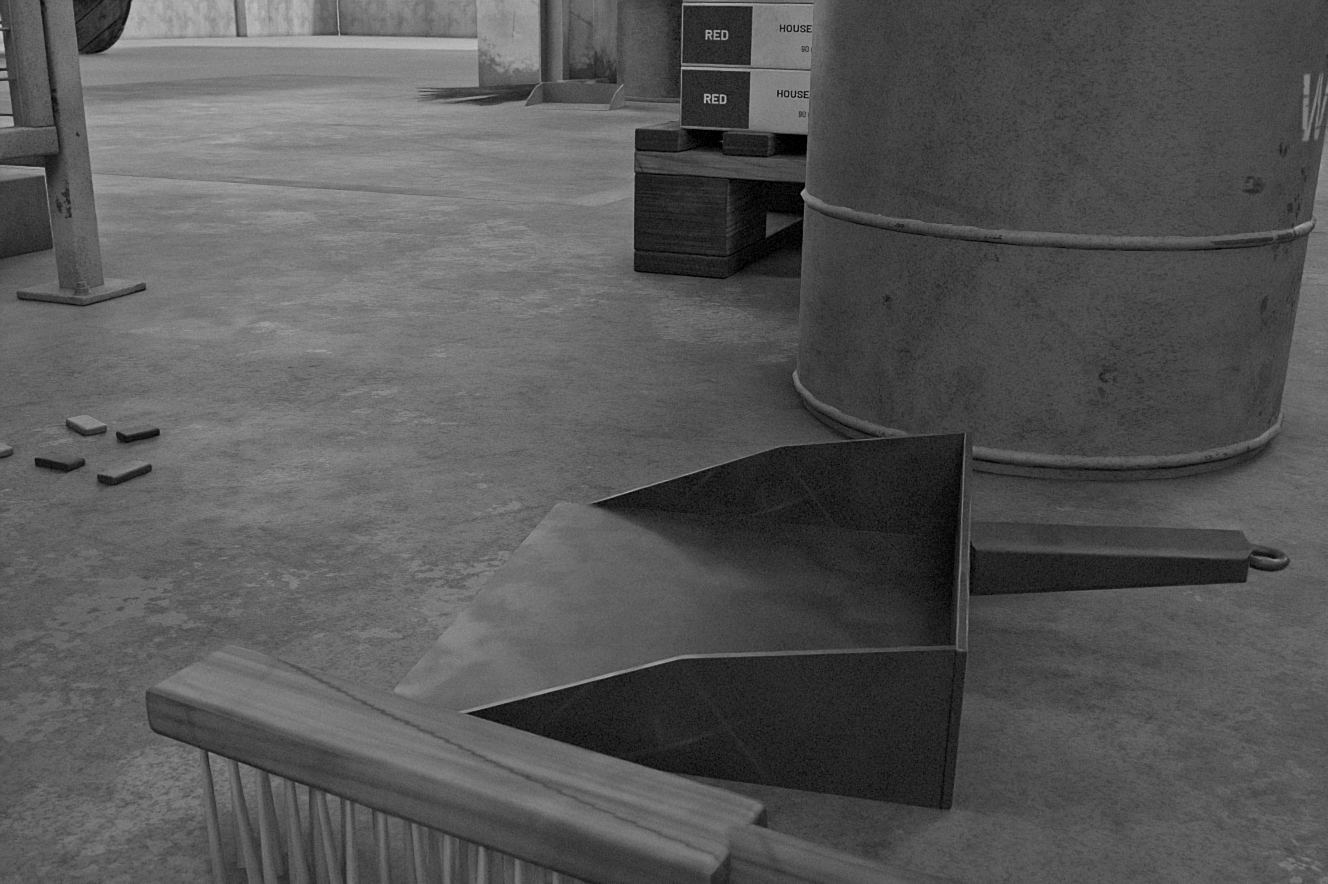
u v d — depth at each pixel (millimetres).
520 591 595
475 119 3184
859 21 758
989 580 524
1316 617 587
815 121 828
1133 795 450
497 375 956
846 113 782
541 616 568
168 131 2790
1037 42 689
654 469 765
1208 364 744
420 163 2260
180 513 687
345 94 4055
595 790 332
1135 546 510
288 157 2327
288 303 1178
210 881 398
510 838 326
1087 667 539
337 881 372
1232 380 756
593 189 1960
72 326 1083
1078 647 556
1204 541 510
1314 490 747
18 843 414
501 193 1903
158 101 3676
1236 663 544
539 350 1028
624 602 583
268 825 378
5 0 1085
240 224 1603
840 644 547
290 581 608
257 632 558
